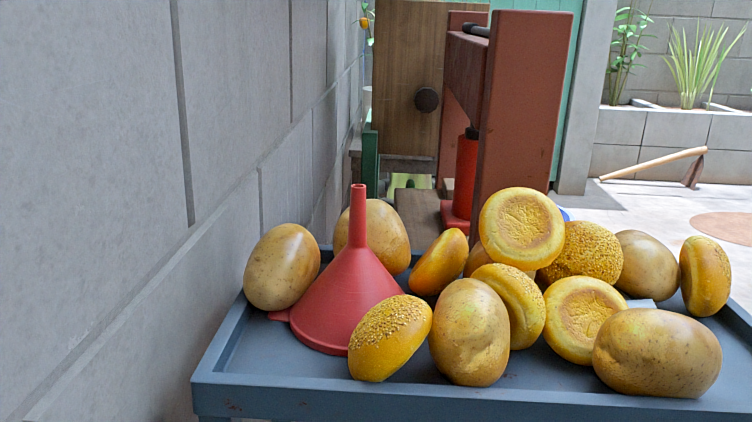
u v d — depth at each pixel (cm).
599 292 44.0
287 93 85.1
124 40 33.4
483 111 63.6
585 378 41.9
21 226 24.8
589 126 280.9
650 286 49.5
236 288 61.2
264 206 72.7
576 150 285.3
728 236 244.8
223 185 54.5
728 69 352.7
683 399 37.2
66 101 27.8
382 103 130.3
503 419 37.2
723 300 48.5
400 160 180.8
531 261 43.9
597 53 268.7
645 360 36.3
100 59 30.8
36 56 25.3
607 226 251.4
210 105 49.6
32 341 25.9
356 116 243.3
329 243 157.4
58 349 28.0
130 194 35.1
